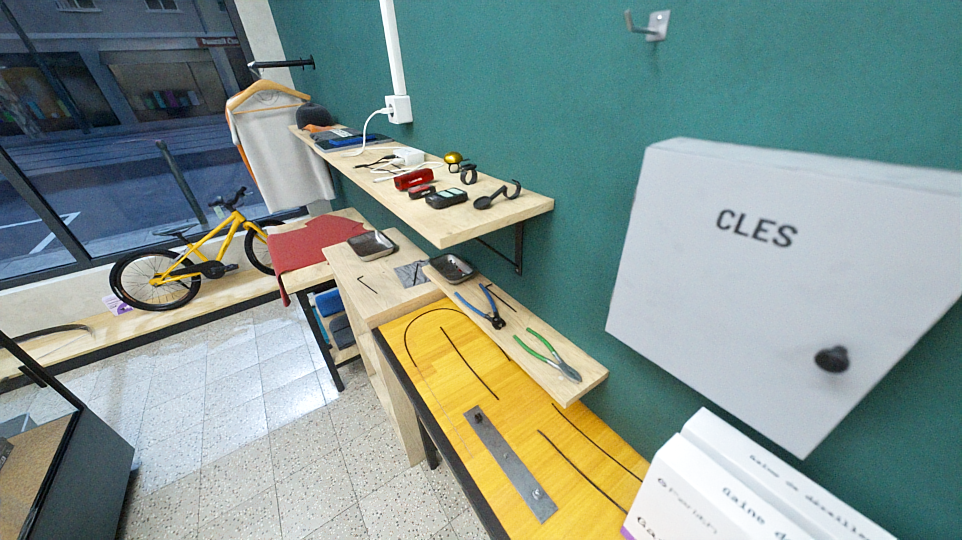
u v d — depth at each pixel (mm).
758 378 375
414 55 901
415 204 659
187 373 2136
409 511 1405
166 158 3837
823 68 303
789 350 340
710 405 514
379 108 1250
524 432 741
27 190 2150
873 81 282
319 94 1986
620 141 489
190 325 2498
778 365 354
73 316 2470
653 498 474
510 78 631
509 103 657
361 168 919
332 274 1560
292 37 2067
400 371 907
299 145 2095
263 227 2739
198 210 4207
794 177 292
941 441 322
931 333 303
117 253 2535
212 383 2054
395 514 1399
